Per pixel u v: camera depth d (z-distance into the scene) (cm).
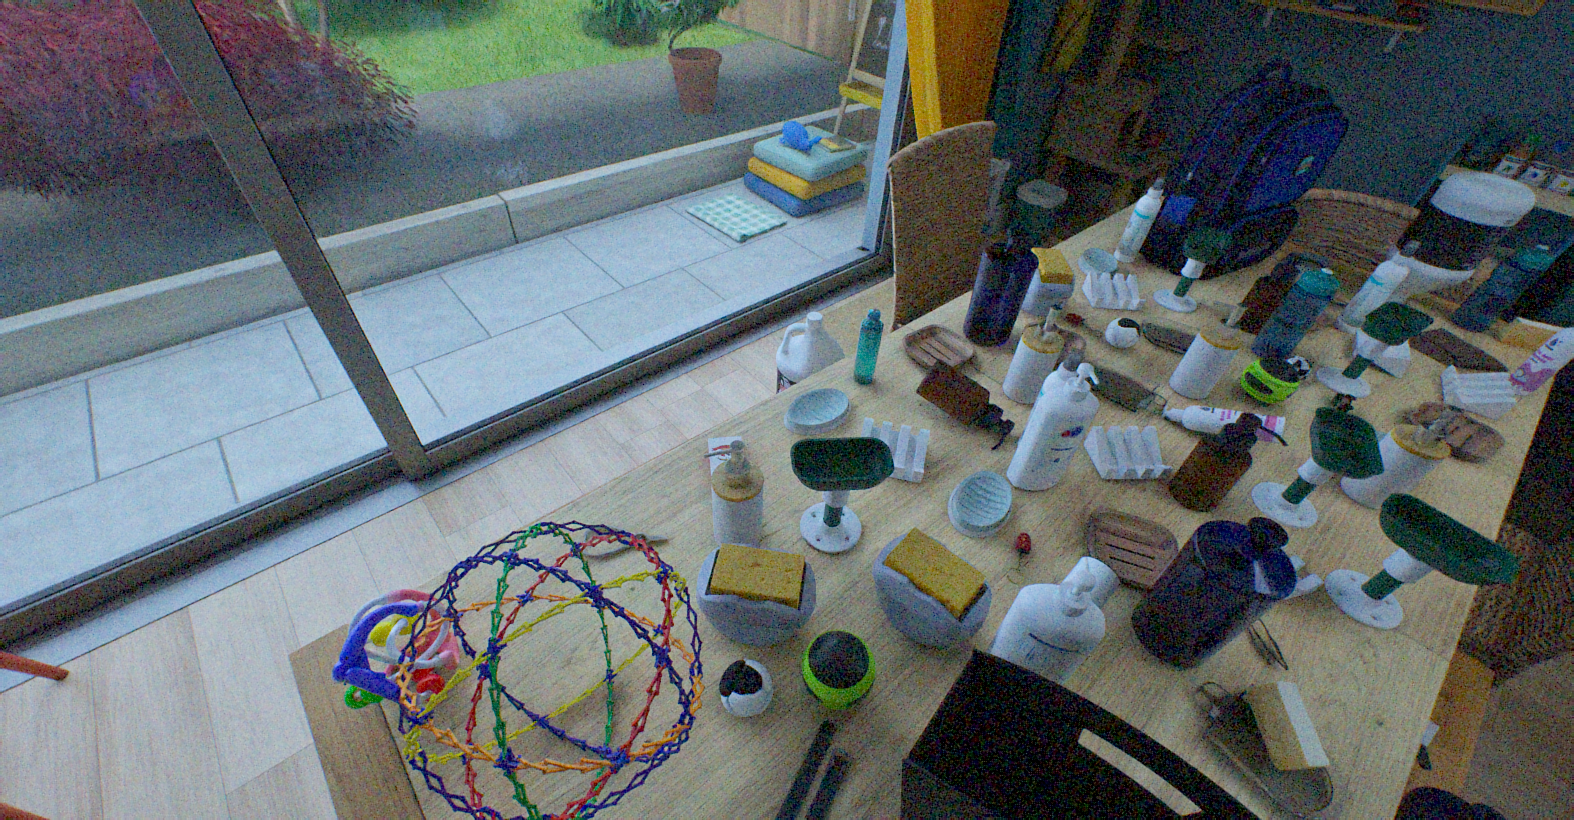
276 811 128.0
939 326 131.8
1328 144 140.0
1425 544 78.7
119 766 132.7
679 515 95.8
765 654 80.3
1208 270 151.9
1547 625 113.1
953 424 113.3
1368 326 115.7
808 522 95.1
